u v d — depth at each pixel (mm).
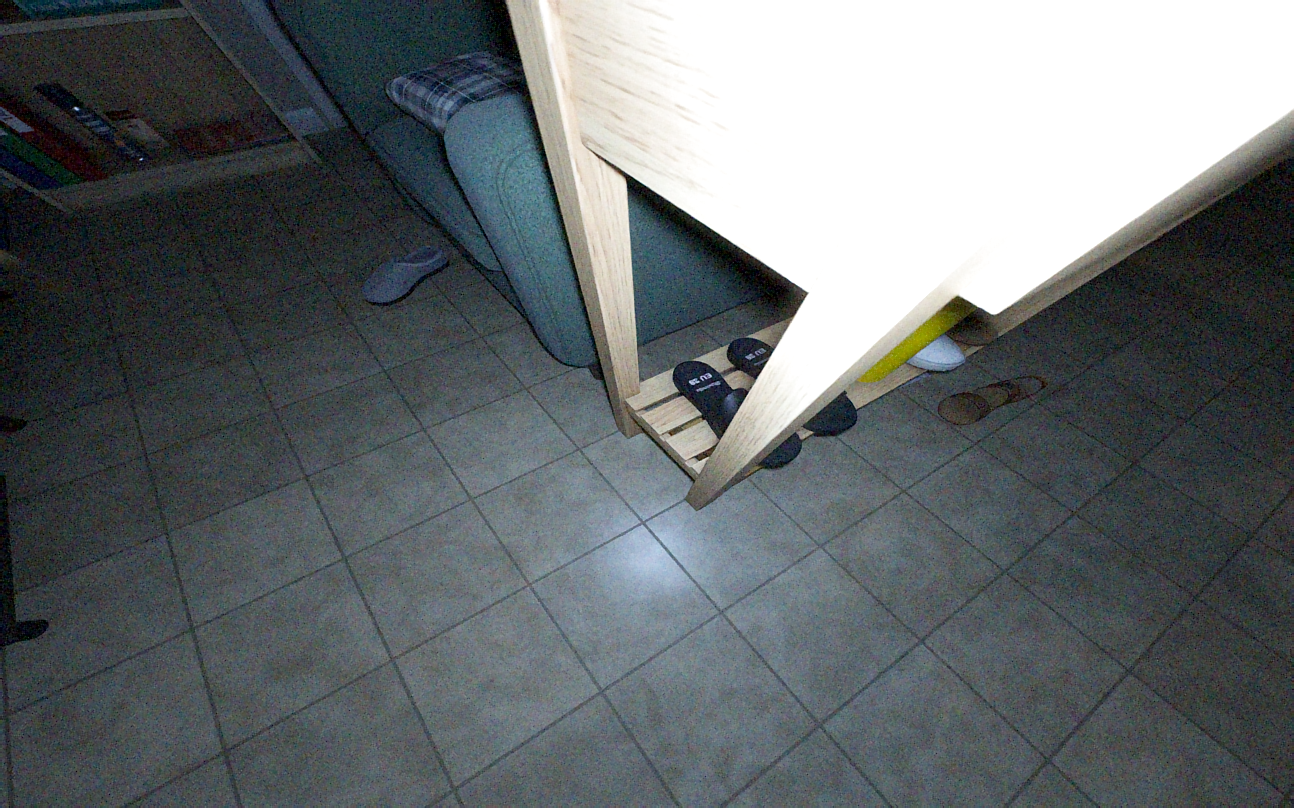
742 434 315
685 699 593
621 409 652
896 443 835
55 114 1123
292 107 1364
